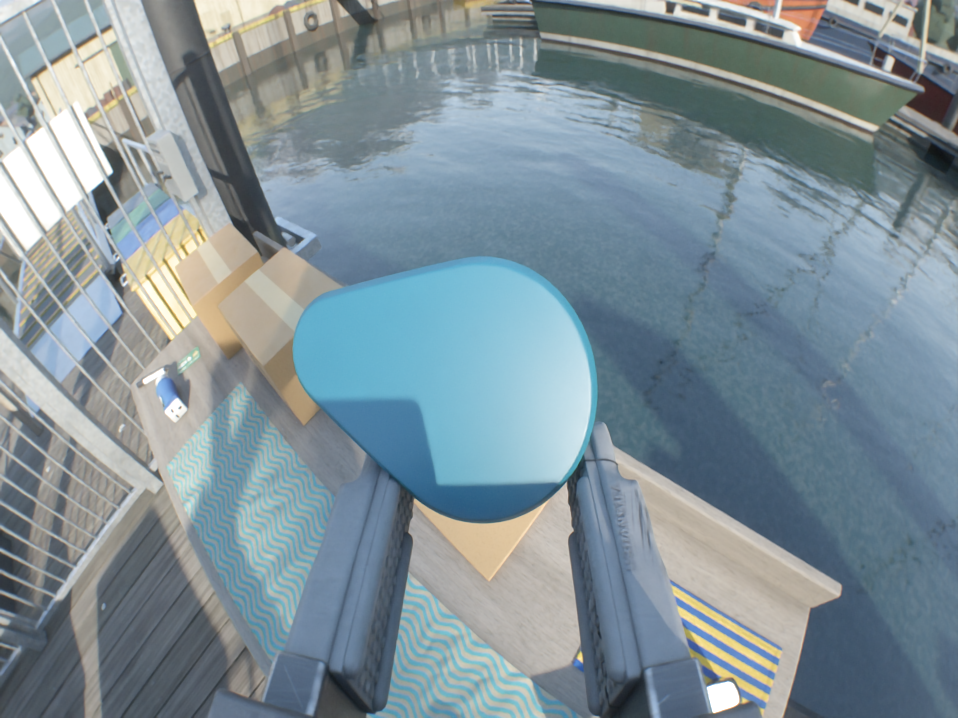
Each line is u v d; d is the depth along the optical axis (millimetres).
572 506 116
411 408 98
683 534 553
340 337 97
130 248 1590
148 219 1779
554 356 95
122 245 1651
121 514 1451
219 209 1207
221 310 720
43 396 976
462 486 99
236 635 1216
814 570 407
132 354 1343
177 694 1049
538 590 537
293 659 59
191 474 697
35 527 1463
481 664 481
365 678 71
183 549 1428
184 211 1694
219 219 1223
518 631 505
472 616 524
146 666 1097
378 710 73
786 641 420
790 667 396
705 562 520
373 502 93
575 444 97
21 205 745
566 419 96
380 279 98
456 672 477
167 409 750
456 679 471
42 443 1874
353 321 97
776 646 418
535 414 97
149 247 1528
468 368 96
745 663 418
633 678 56
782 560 429
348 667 61
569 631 496
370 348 97
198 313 769
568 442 97
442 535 601
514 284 94
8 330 810
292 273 756
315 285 720
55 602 1127
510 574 555
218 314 815
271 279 756
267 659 490
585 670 78
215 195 1172
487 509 99
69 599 1226
